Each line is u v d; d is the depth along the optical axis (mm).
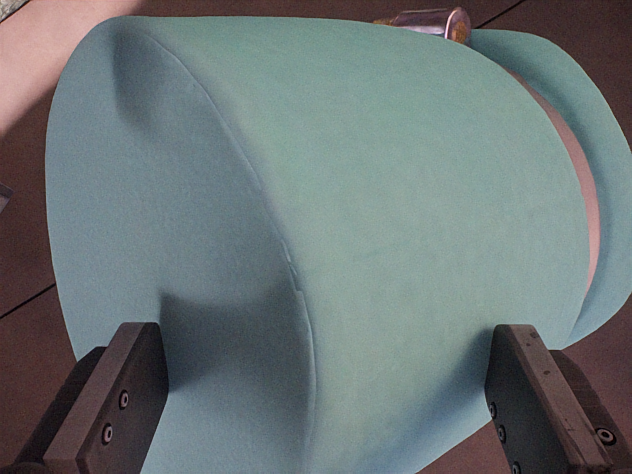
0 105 485
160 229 107
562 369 99
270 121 86
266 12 502
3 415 464
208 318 100
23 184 480
